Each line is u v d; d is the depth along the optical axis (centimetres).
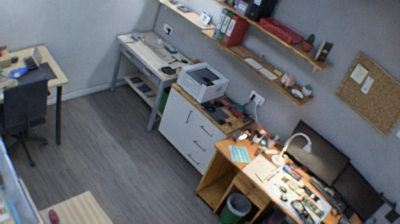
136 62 329.1
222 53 311.6
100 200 257.3
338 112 241.4
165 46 345.4
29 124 235.5
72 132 307.4
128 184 282.4
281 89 244.5
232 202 285.8
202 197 292.1
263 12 247.6
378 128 216.8
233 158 246.0
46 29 262.6
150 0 339.7
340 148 247.5
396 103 200.2
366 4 197.2
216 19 304.8
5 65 222.9
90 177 272.7
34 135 283.8
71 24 282.5
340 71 230.9
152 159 317.8
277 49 267.2
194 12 322.1
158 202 277.9
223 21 266.8
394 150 209.8
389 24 188.0
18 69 227.6
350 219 229.5
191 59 343.9
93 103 354.1
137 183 287.0
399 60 190.3
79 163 280.3
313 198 237.4
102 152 301.7
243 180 245.4
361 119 227.5
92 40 317.4
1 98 196.8
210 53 322.6
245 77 300.0
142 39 344.8
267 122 295.9
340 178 237.2
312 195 239.7
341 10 214.6
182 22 338.2
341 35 221.4
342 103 236.8
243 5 247.4
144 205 270.0
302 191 237.5
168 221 264.9
